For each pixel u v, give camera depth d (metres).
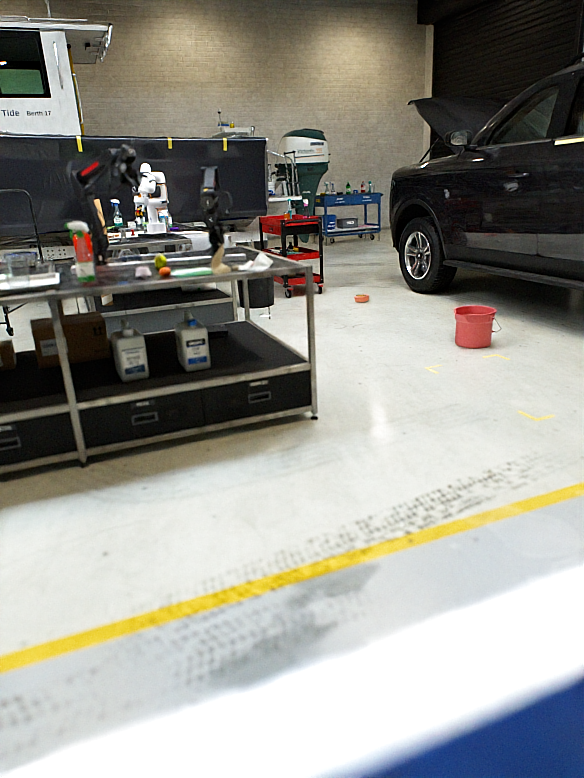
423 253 5.972
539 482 2.334
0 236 7.790
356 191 11.197
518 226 4.586
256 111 11.589
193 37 10.762
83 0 9.956
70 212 7.385
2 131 6.840
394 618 1.660
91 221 2.859
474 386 3.405
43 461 2.580
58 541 2.108
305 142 9.155
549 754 0.297
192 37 10.756
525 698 0.328
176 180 7.715
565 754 0.296
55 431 2.563
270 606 1.732
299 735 0.348
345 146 12.503
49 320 3.207
